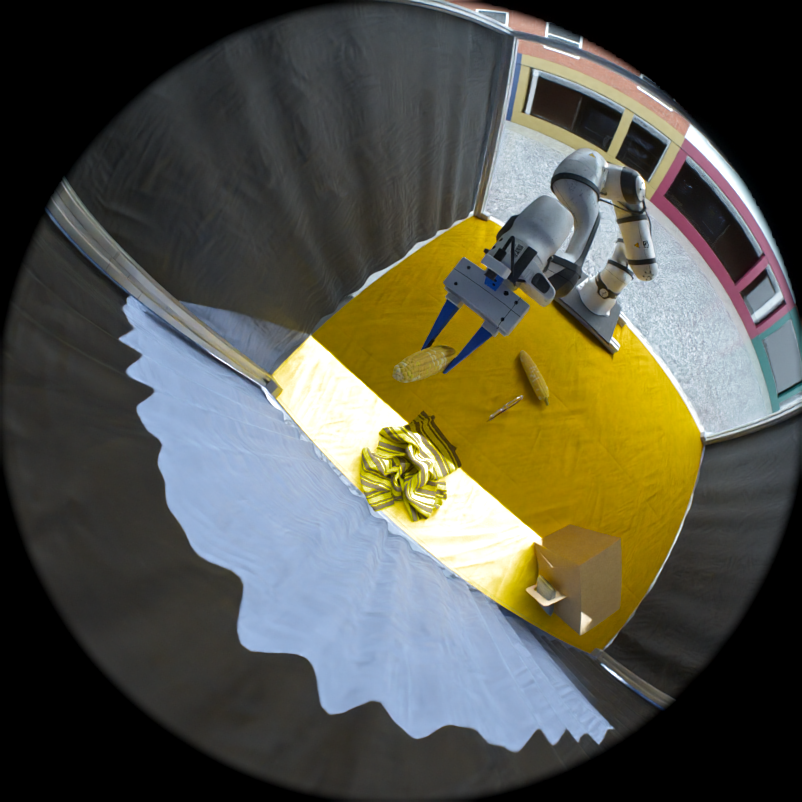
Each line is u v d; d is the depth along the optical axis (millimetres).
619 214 383
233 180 268
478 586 590
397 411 740
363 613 228
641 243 395
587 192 278
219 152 194
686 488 592
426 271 881
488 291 347
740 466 301
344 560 312
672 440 663
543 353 779
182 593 76
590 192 276
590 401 728
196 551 121
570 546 485
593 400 729
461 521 650
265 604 137
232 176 259
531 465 683
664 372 749
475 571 605
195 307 410
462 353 396
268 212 390
